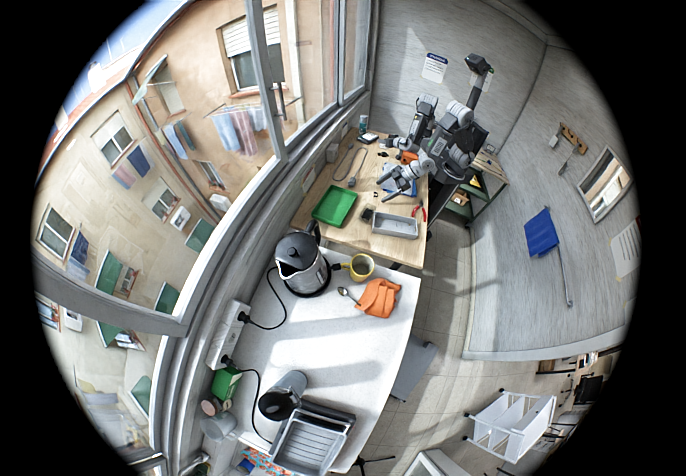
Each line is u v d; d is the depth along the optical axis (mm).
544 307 495
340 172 914
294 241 462
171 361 289
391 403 996
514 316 748
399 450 711
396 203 815
